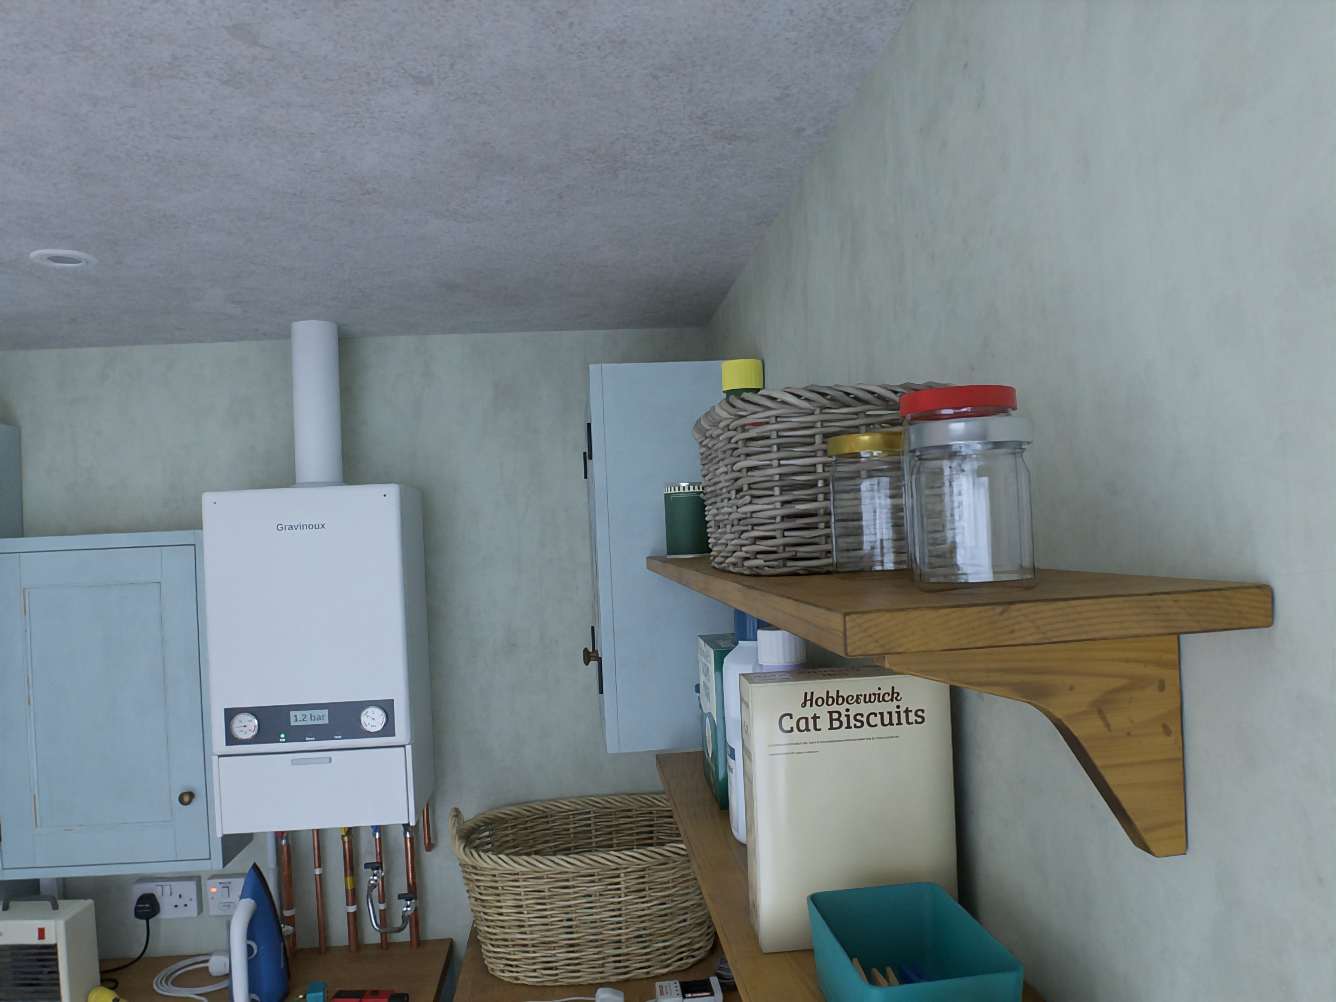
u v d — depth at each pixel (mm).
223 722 1903
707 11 896
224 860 1997
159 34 873
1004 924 790
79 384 2174
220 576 1910
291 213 1384
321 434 2049
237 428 2210
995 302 761
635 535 1634
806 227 1337
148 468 2186
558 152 1219
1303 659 446
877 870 831
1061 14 633
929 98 872
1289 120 436
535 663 2267
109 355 2183
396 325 2145
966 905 870
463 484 2261
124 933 2151
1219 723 509
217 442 2204
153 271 1623
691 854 1114
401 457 2248
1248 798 487
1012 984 606
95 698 1977
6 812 1941
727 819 1218
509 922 1866
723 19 912
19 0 796
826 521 761
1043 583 545
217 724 1902
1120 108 573
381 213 1409
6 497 2087
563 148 1207
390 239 1533
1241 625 458
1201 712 525
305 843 2201
